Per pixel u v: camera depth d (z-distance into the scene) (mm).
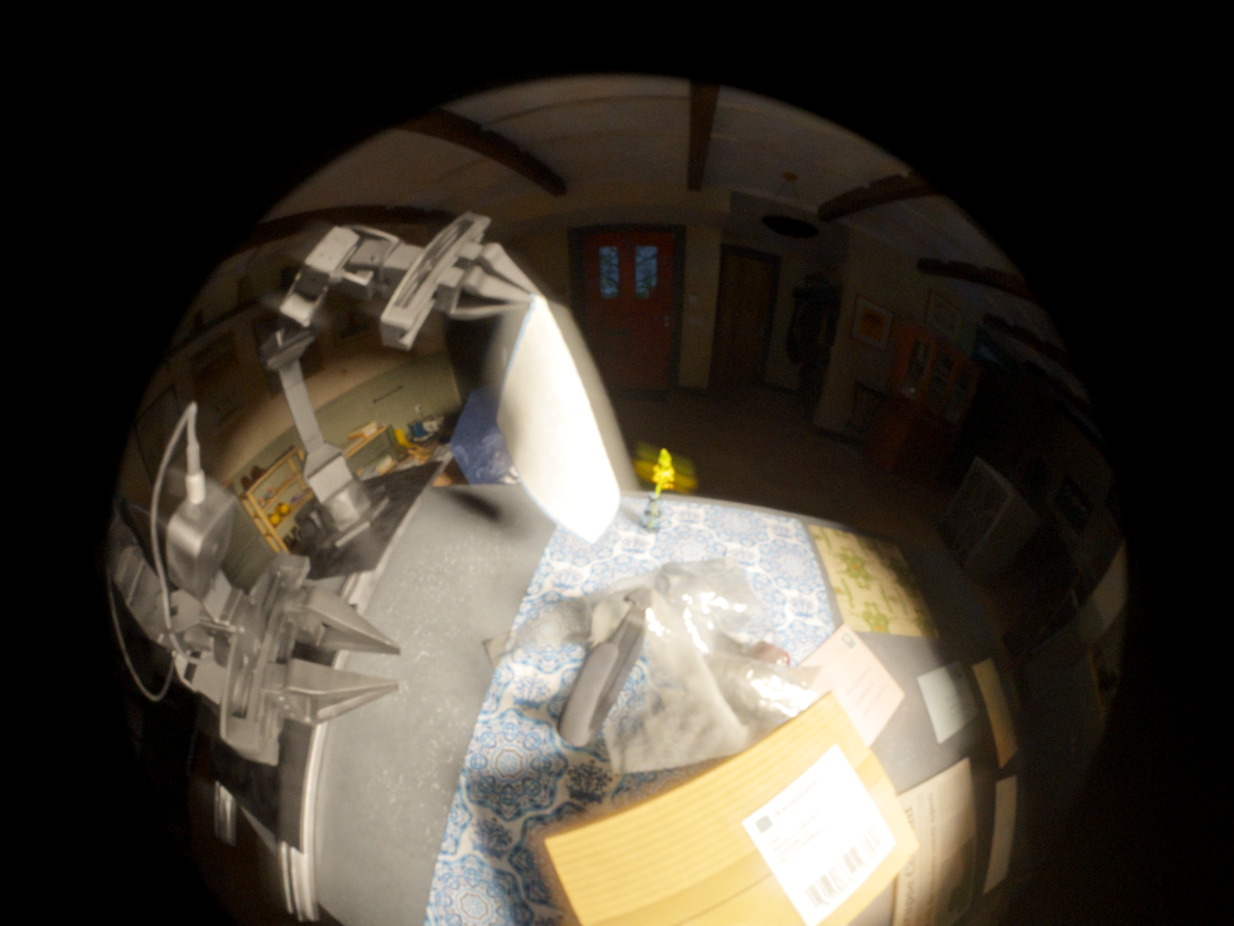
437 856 204
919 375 1712
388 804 232
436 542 514
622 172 971
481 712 318
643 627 322
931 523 1912
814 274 2216
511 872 204
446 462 721
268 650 101
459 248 120
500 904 178
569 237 2058
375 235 75
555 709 324
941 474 2873
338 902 118
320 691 111
